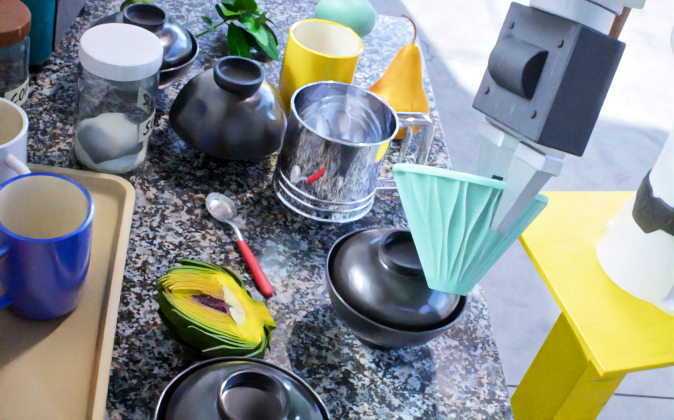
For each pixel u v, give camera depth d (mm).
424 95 938
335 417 656
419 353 729
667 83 3368
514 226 614
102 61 718
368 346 719
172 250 748
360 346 718
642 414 1932
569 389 1294
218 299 656
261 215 813
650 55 3540
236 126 803
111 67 719
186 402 539
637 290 1157
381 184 857
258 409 538
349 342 719
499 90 584
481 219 601
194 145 810
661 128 3048
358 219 844
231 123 802
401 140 968
